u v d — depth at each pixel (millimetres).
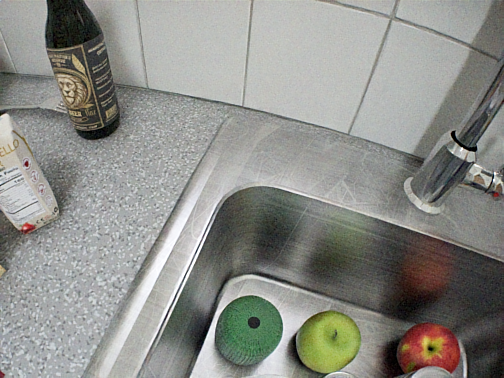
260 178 301
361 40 256
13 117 387
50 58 261
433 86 256
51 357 201
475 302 295
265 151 325
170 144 337
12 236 266
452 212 274
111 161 322
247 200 314
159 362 227
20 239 263
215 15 295
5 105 386
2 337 208
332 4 242
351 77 291
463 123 209
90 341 210
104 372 194
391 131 318
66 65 261
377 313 382
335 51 277
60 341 209
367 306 385
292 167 311
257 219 339
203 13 297
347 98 312
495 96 171
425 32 221
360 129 334
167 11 308
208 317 385
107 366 196
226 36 310
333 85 307
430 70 245
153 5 307
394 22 228
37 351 203
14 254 254
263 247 376
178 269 243
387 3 218
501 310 278
